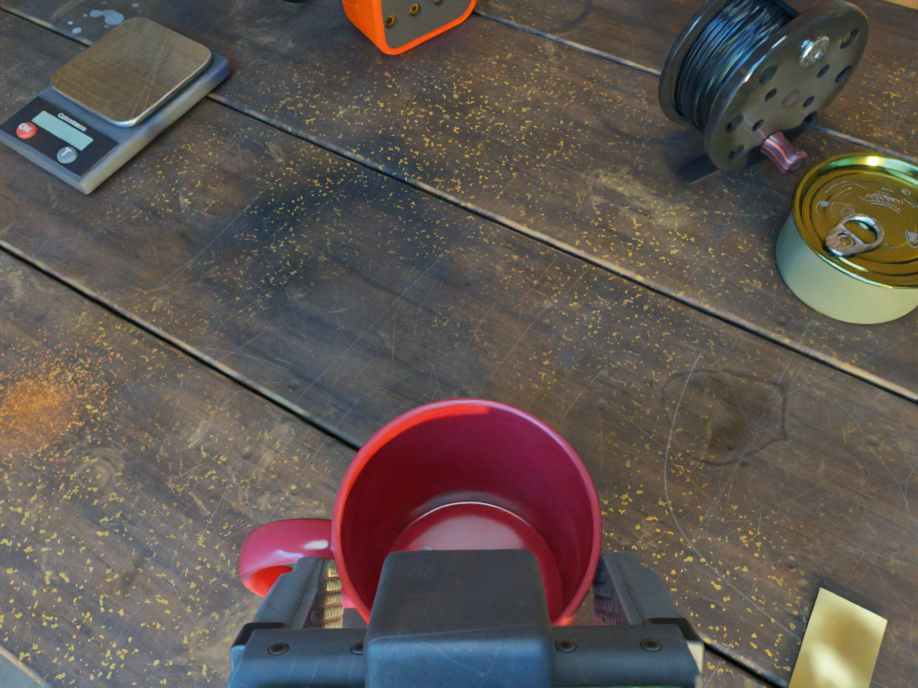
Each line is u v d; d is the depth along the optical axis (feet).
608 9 1.595
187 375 1.184
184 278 1.282
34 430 1.146
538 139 1.410
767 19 1.076
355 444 1.118
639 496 1.055
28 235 1.345
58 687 0.959
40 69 1.574
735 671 0.936
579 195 1.337
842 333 1.172
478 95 1.477
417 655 0.393
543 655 0.392
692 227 1.290
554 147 1.398
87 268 1.302
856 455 1.072
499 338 1.195
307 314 1.234
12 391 1.183
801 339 1.170
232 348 1.207
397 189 1.364
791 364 1.150
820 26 1.046
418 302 1.237
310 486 1.082
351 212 1.341
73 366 1.201
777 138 1.213
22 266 1.309
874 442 1.081
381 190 1.364
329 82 1.514
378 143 1.422
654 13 1.582
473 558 0.486
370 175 1.384
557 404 1.133
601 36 1.552
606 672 0.478
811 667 0.932
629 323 1.199
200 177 1.399
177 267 1.295
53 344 1.224
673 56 1.152
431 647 0.394
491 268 1.266
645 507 1.047
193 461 1.109
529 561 0.480
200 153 1.431
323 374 1.176
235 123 1.468
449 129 1.433
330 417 1.138
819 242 1.121
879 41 1.509
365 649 0.399
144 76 1.448
